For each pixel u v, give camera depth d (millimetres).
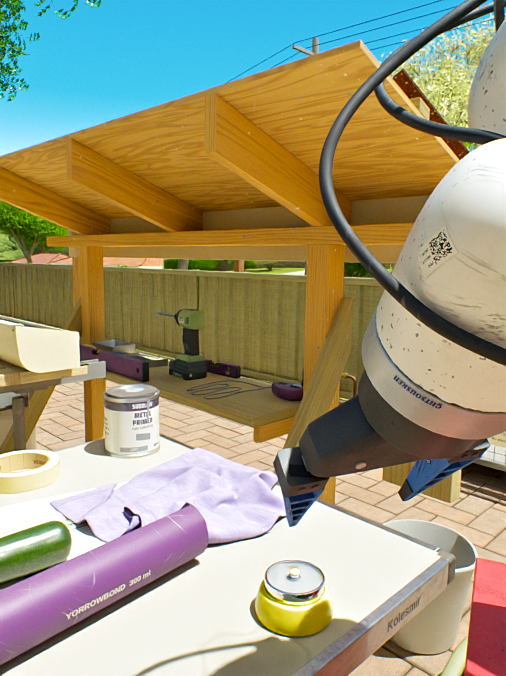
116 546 488
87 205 2170
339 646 444
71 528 627
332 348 1356
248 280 4485
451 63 22112
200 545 545
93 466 815
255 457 2780
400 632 1415
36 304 7513
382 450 269
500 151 181
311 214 1319
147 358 1961
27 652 431
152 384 1663
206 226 1857
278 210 1617
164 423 3319
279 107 1067
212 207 1782
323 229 1358
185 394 1549
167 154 1445
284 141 1200
